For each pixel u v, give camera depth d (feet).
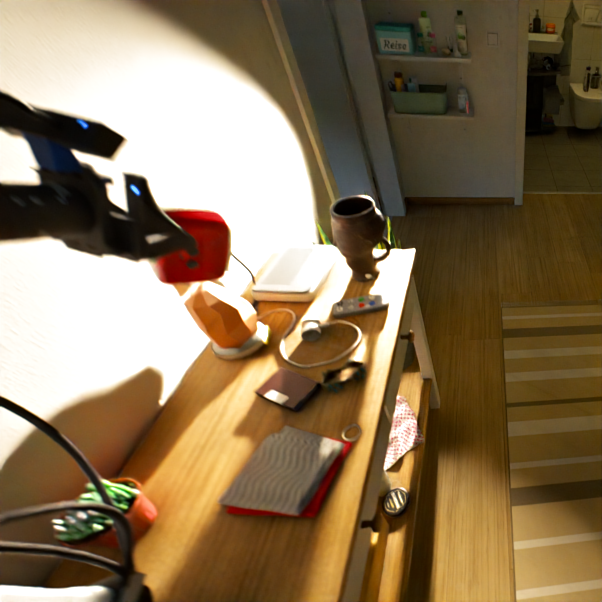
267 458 2.066
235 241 2.999
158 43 2.346
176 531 1.817
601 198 10.020
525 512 4.320
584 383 5.668
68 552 1.096
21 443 1.615
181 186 2.490
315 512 1.909
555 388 5.568
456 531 4.146
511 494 4.451
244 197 3.124
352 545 1.855
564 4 11.443
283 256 3.184
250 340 2.578
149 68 2.278
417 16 6.696
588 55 12.450
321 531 1.858
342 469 2.078
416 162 8.470
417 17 6.706
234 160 3.014
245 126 3.163
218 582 1.688
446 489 4.455
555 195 9.964
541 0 11.310
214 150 2.798
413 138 8.109
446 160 8.520
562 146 12.483
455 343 6.076
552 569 3.941
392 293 3.123
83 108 1.900
